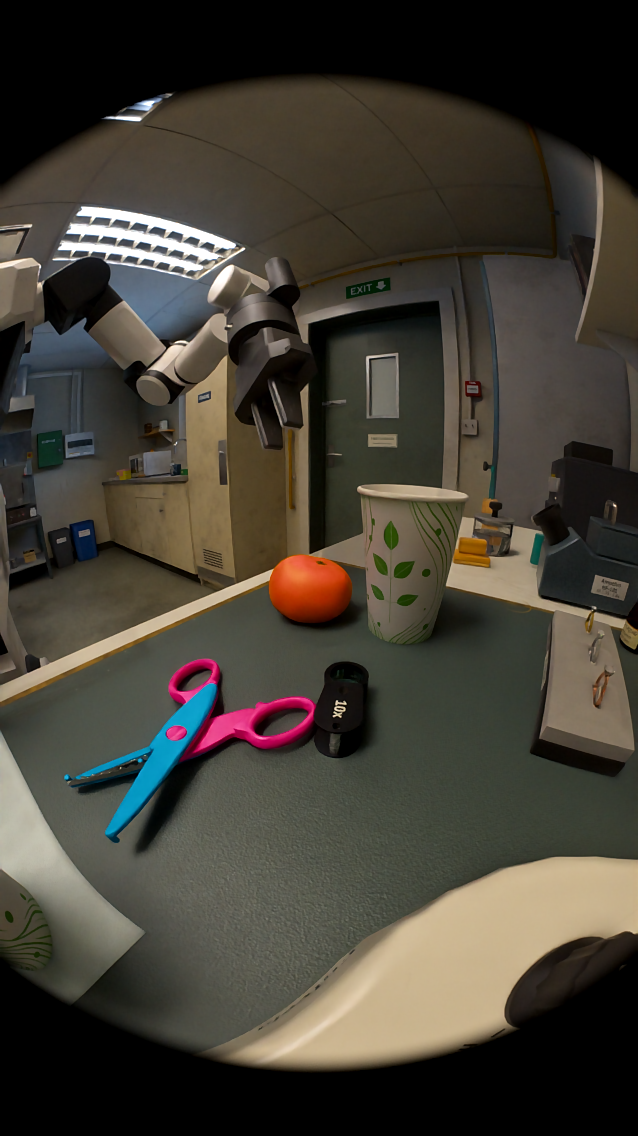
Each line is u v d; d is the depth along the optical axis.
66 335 1.704
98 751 0.119
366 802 0.108
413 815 0.100
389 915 0.058
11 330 0.198
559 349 0.579
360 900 0.066
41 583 2.510
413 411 1.818
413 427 1.855
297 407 0.273
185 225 0.853
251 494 2.128
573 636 0.175
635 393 0.444
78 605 2.098
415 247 1.158
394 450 1.984
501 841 0.078
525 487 0.803
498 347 0.696
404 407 1.843
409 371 1.733
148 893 0.058
